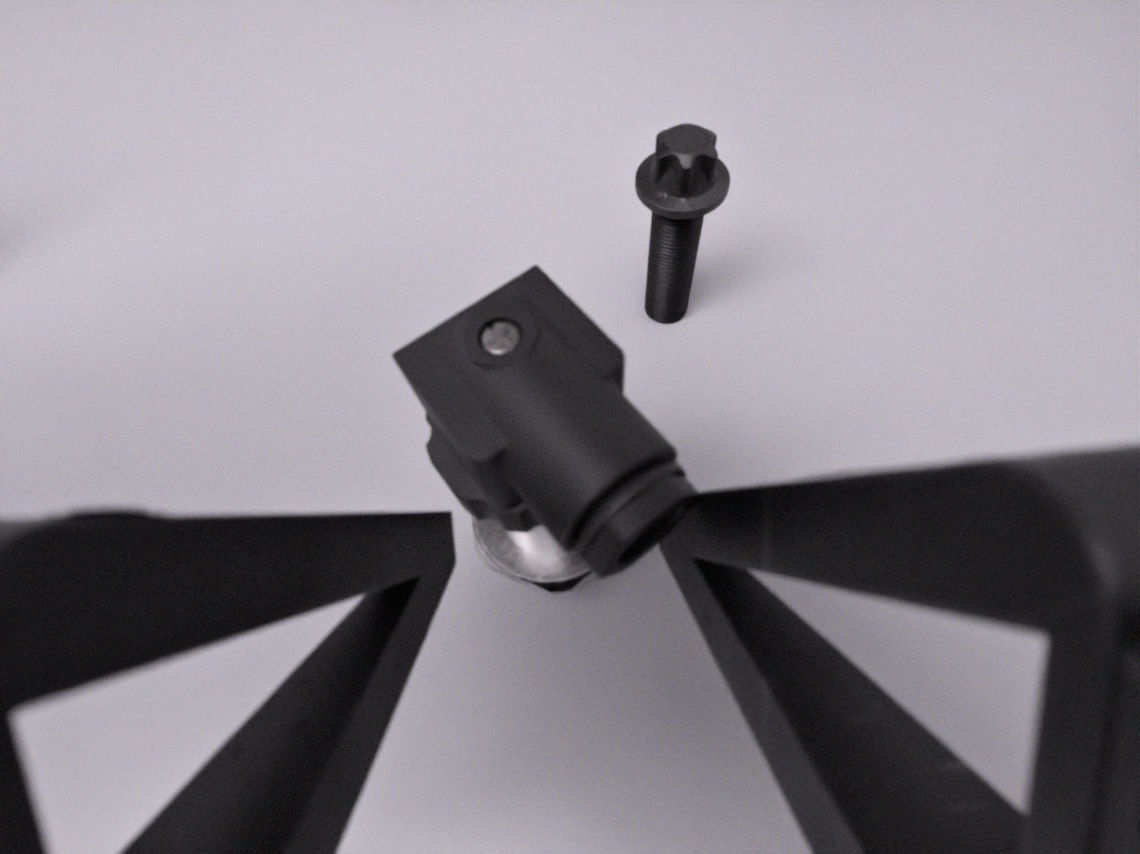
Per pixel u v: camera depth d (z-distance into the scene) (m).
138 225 0.249
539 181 0.247
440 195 0.247
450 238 0.235
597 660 0.158
